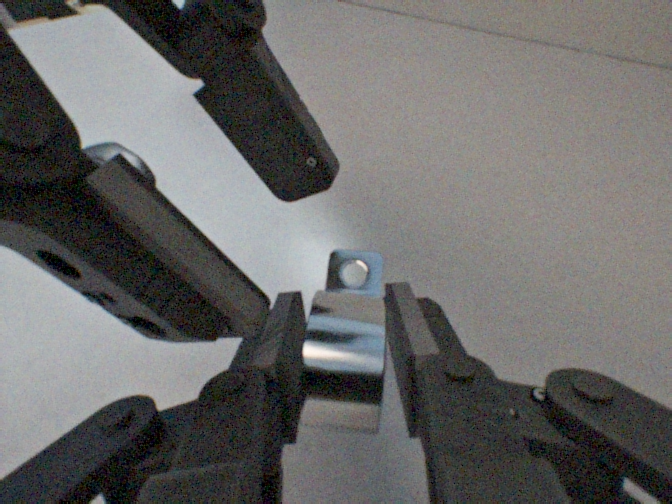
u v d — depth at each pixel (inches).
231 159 13.29
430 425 2.07
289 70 19.00
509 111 13.99
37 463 2.08
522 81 15.69
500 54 17.99
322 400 3.26
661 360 6.90
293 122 3.26
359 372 3.20
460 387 2.28
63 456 2.10
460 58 18.11
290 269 9.28
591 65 16.16
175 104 17.15
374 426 3.32
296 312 3.66
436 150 12.55
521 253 9.00
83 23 29.76
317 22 24.70
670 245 8.79
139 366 7.72
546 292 8.15
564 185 10.66
